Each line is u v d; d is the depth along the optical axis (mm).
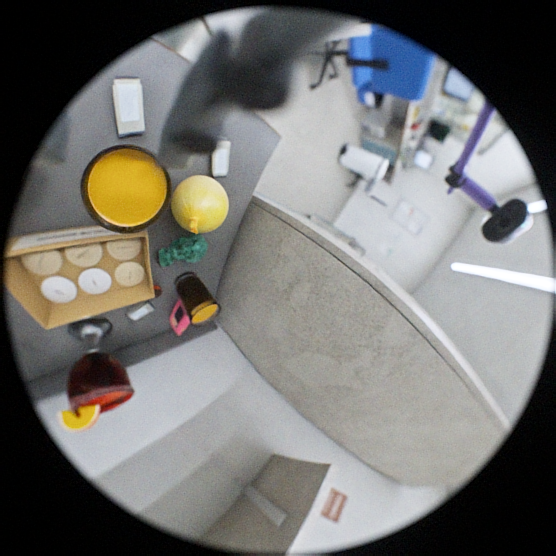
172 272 258
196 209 146
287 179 1376
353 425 254
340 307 243
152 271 217
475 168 711
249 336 413
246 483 150
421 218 2067
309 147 1190
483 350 468
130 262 165
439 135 752
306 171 1463
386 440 198
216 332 495
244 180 239
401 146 1104
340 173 1981
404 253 2457
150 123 74
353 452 261
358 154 1419
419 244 2220
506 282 452
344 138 1363
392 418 193
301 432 319
